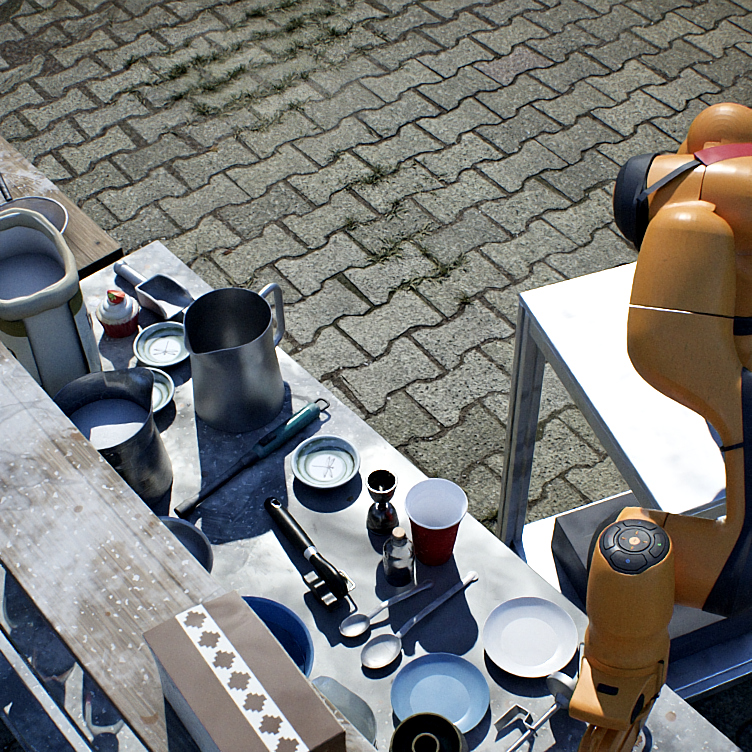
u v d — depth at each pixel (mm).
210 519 1666
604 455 2759
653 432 1753
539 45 3903
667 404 1788
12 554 906
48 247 1755
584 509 2348
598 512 2342
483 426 2819
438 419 2835
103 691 831
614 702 1188
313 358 2969
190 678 742
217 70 3826
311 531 1651
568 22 4004
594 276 1974
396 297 3107
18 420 996
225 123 3627
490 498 2682
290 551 1630
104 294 1968
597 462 2745
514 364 2066
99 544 912
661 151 3517
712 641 2230
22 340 1640
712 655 2238
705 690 2202
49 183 2201
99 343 1894
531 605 1557
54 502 939
